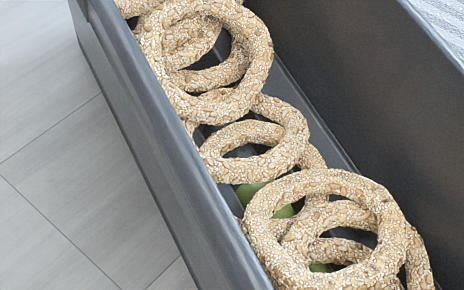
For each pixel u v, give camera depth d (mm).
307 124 550
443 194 437
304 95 562
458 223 431
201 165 324
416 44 420
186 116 500
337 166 527
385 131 476
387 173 488
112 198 541
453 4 749
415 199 466
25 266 495
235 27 529
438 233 453
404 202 479
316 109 554
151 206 541
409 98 441
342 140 531
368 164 507
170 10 506
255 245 429
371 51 465
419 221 469
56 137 571
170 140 334
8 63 616
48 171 549
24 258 499
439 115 419
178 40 521
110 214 532
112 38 376
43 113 585
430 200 451
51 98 597
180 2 510
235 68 557
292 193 463
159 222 533
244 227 444
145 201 543
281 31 571
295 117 507
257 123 520
